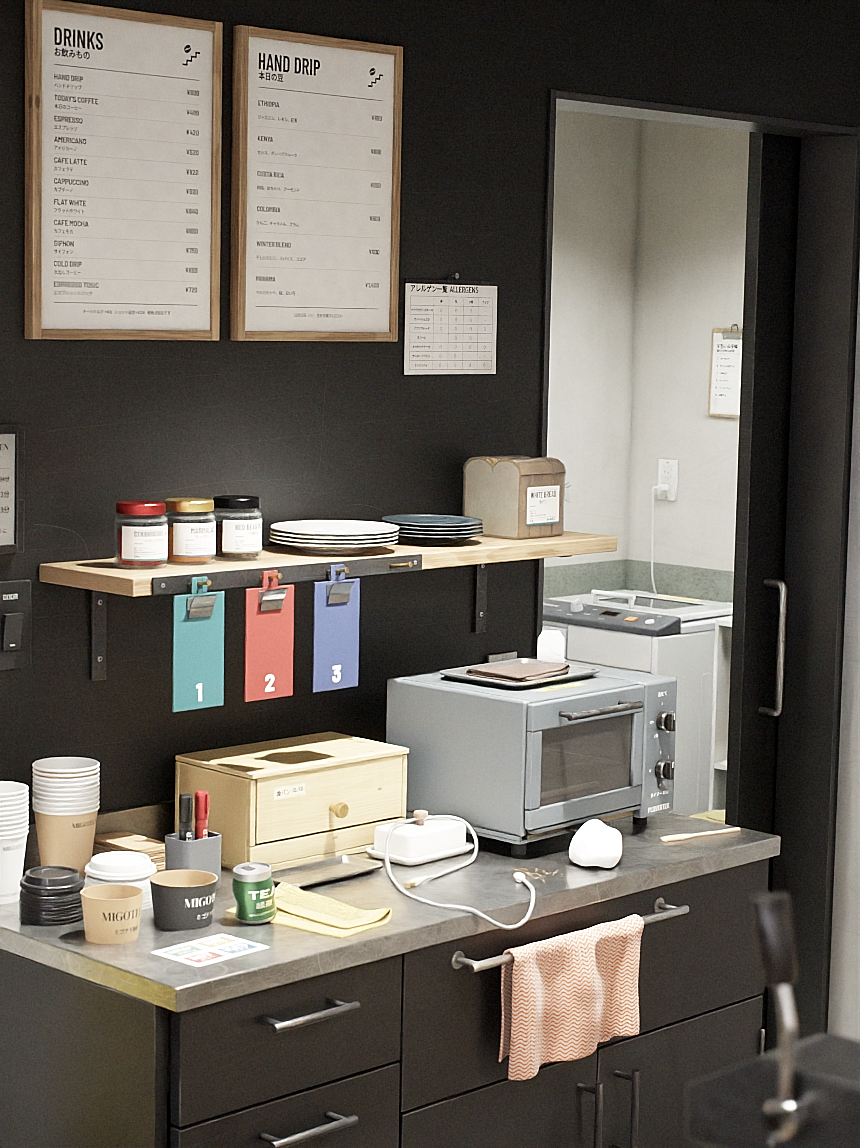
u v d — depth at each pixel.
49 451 3.102
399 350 3.559
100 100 3.089
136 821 3.251
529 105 3.717
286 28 3.332
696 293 6.636
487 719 3.300
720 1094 1.255
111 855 3.023
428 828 3.273
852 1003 4.555
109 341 3.157
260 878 2.894
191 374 3.266
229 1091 2.731
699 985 3.386
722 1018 3.436
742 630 4.501
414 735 3.402
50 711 3.145
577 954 3.089
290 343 3.395
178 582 3.009
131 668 3.239
